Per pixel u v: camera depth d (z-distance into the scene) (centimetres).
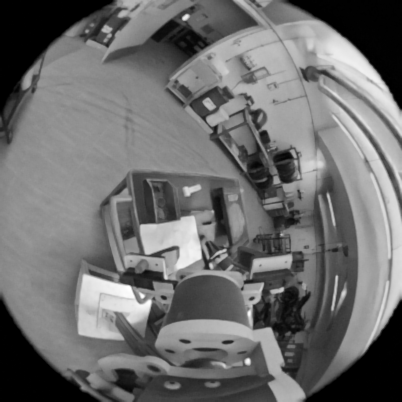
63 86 49.3
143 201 47.0
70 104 65.3
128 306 56.9
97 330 36.8
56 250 58.2
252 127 208.7
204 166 224.1
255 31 70.7
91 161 91.7
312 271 487.4
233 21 130.3
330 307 224.0
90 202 89.1
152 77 155.9
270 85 163.7
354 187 131.5
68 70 43.2
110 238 79.6
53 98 44.9
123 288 59.3
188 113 215.8
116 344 64.3
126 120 121.7
